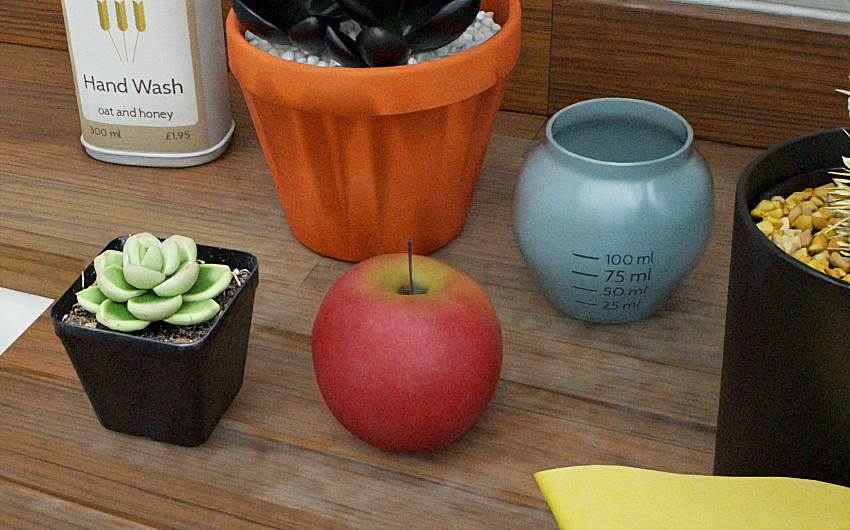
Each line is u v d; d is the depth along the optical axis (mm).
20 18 748
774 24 556
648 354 490
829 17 550
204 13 590
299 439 477
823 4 552
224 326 452
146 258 452
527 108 635
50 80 721
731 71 577
